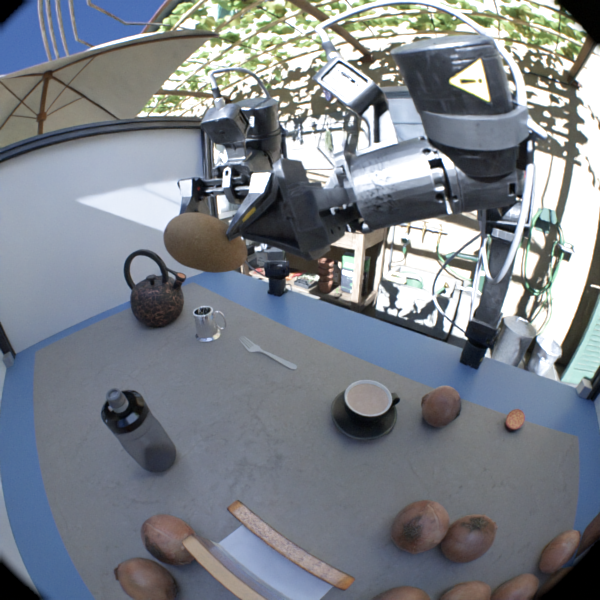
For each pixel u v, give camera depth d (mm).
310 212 102
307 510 243
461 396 394
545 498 125
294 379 487
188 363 528
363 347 573
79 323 670
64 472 215
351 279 2172
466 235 1616
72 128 434
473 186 105
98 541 133
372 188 135
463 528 137
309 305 773
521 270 1359
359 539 194
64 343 556
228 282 959
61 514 140
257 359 546
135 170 702
